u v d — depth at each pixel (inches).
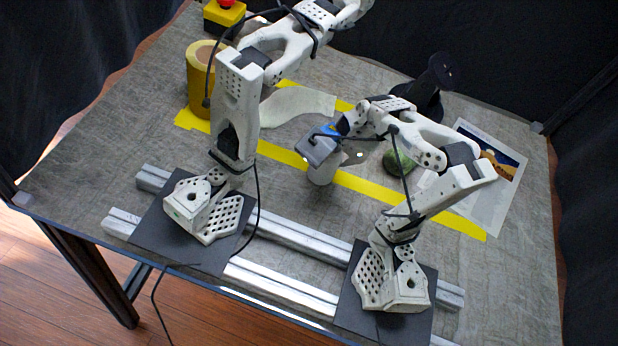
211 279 21.70
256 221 22.89
